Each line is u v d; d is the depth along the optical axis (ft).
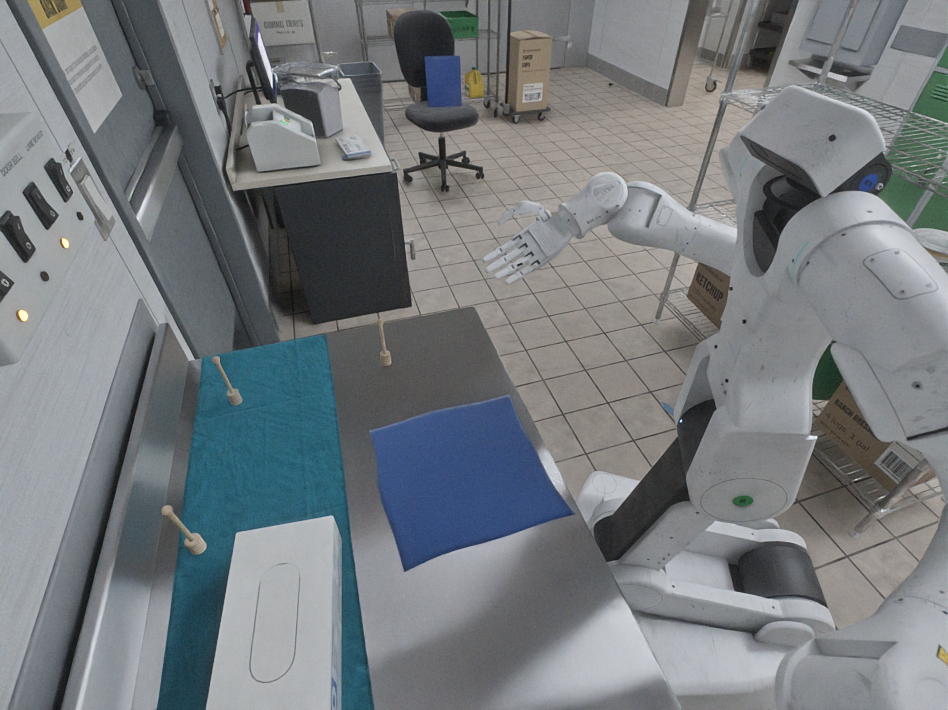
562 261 9.539
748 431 2.247
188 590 2.168
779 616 3.412
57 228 2.004
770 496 2.538
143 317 2.963
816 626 3.421
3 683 1.480
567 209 3.050
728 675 3.353
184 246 5.239
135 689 1.898
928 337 1.234
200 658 1.973
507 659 1.975
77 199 2.213
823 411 5.649
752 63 20.426
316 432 2.815
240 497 2.507
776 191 1.836
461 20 13.799
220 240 6.370
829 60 5.941
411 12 10.784
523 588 2.180
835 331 1.429
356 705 1.858
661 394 6.960
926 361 1.252
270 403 2.976
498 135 14.702
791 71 12.245
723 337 2.400
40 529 1.768
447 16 14.672
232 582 1.983
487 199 11.527
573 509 2.464
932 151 8.565
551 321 8.173
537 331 7.979
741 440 2.292
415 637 2.034
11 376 1.787
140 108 4.793
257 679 1.737
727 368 2.335
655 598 3.485
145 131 4.795
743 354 2.166
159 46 4.954
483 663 1.965
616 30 18.537
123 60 4.610
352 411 2.936
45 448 1.885
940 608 1.321
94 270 2.542
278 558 2.056
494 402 2.985
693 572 3.908
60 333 2.136
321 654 1.794
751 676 3.349
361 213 7.119
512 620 2.083
